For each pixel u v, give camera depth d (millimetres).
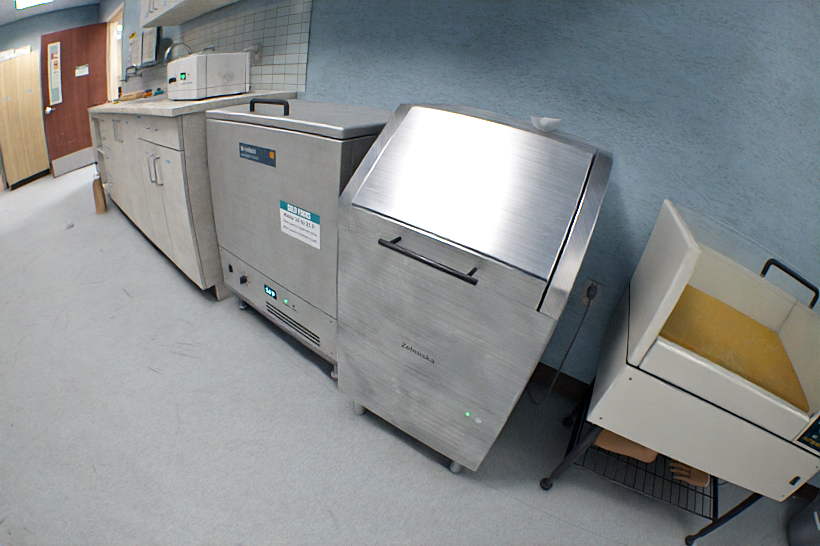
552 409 1222
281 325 1244
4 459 523
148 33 1772
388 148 714
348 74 1226
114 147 1687
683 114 674
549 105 899
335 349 1103
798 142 458
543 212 568
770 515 634
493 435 763
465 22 904
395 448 1040
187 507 727
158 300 1447
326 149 775
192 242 1279
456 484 946
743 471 478
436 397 816
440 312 697
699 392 519
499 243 577
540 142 609
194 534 666
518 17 812
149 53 1852
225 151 1020
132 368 1085
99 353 1092
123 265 1635
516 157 615
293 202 920
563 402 1253
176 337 1278
